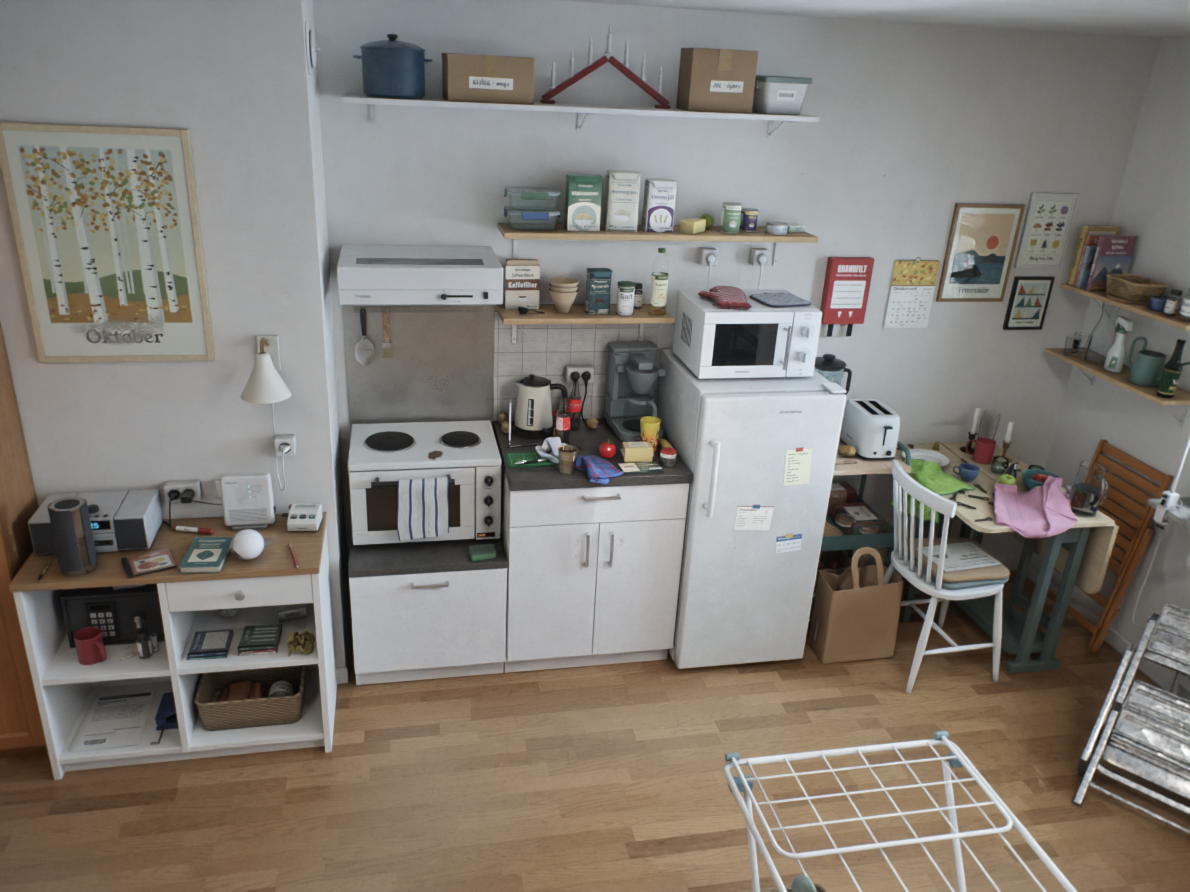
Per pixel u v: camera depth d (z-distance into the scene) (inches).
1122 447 158.90
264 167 112.19
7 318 113.11
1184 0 85.18
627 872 111.98
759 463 135.23
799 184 146.14
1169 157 147.61
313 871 109.96
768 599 145.29
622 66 130.61
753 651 148.78
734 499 136.80
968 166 150.64
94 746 122.85
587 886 109.82
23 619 111.98
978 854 117.39
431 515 133.64
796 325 134.85
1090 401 165.83
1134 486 155.53
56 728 120.39
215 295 116.84
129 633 122.90
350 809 119.12
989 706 145.15
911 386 164.79
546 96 130.51
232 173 111.74
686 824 119.49
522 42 130.08
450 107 131.51
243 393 115.46
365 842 114.31
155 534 121.33
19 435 117.10
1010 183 153.28
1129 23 119.22
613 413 150.32
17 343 114.45
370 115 129.70
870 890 111.36
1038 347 166.88
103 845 112.13
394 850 113.38
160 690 134.11
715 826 119.42
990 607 164.20
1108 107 151.49
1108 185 157.01
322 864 110.95
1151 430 152.72
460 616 138.02
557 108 125.43
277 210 114.37
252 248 115.53
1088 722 142.78
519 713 138.02
